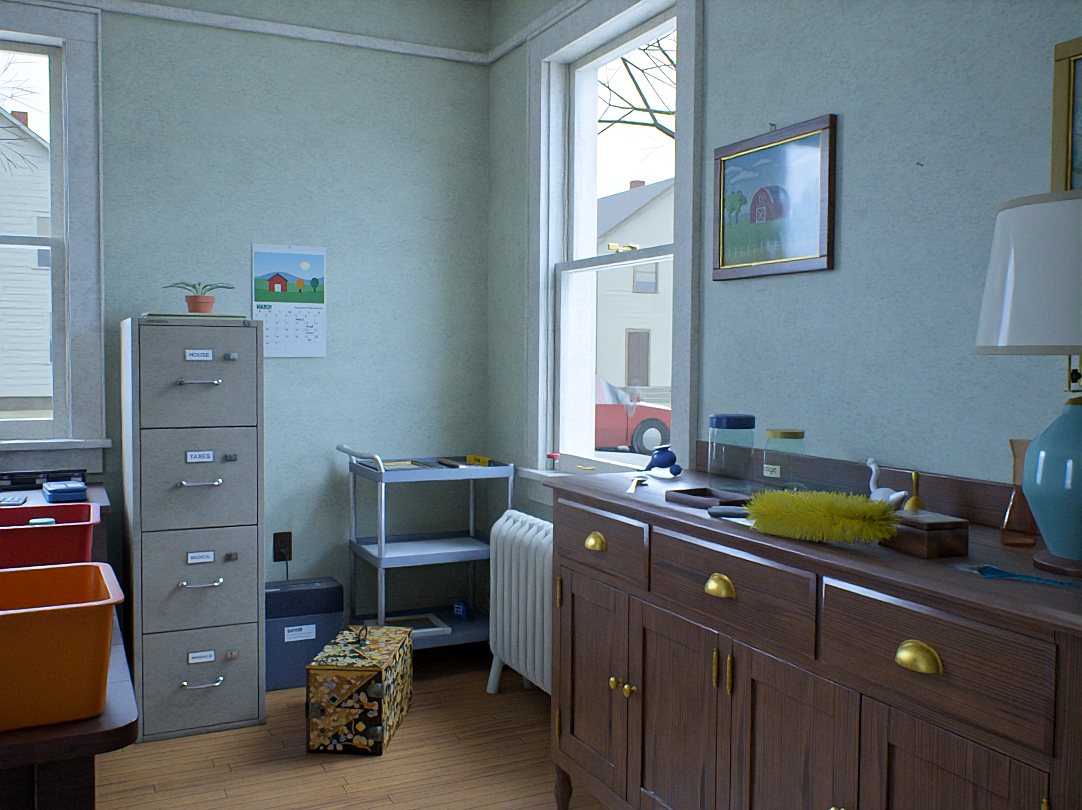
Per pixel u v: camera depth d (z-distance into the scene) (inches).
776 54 99.40
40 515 78.50
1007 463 75.75
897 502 76.40
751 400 103.69
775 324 100.06
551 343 147.84
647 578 85.74
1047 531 59.26
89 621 48.57
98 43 138.65
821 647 66.48
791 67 97.40
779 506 68.80
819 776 67.21
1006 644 52.97
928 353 82.50
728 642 75.76
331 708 119.51
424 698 139.37
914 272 83.74
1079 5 69.96
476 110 164.59
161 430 122.04
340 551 157.92
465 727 128.70
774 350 100.25
